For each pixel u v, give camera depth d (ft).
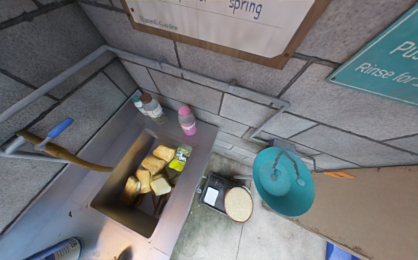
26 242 1.492
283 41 0.820
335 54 0.801
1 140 1.089
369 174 1.713
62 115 1.430
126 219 1.821
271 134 2.011
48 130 1.360
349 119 1.190
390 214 1.406
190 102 2.122
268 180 1.945
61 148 1.097
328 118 1.278
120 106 2.137
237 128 2.300
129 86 2.168
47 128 1.347
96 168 1.100
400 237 1.286
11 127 1.115
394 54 0.688
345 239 1.713
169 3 0.884
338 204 1.951
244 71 1.175
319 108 1.213
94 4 1.167
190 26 0.969
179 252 3.574
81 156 1.756
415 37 0.610
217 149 4.386
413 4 0.545
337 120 1.256
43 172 1.448
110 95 1.896
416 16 0.558
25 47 1.039
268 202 1.618
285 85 1.137
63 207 1.728
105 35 1.481
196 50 1.176
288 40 0.805
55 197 1.622
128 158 2.233
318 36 0.757
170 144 2.927
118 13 1.152
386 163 1.542
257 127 1.988
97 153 1.981
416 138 1.095
